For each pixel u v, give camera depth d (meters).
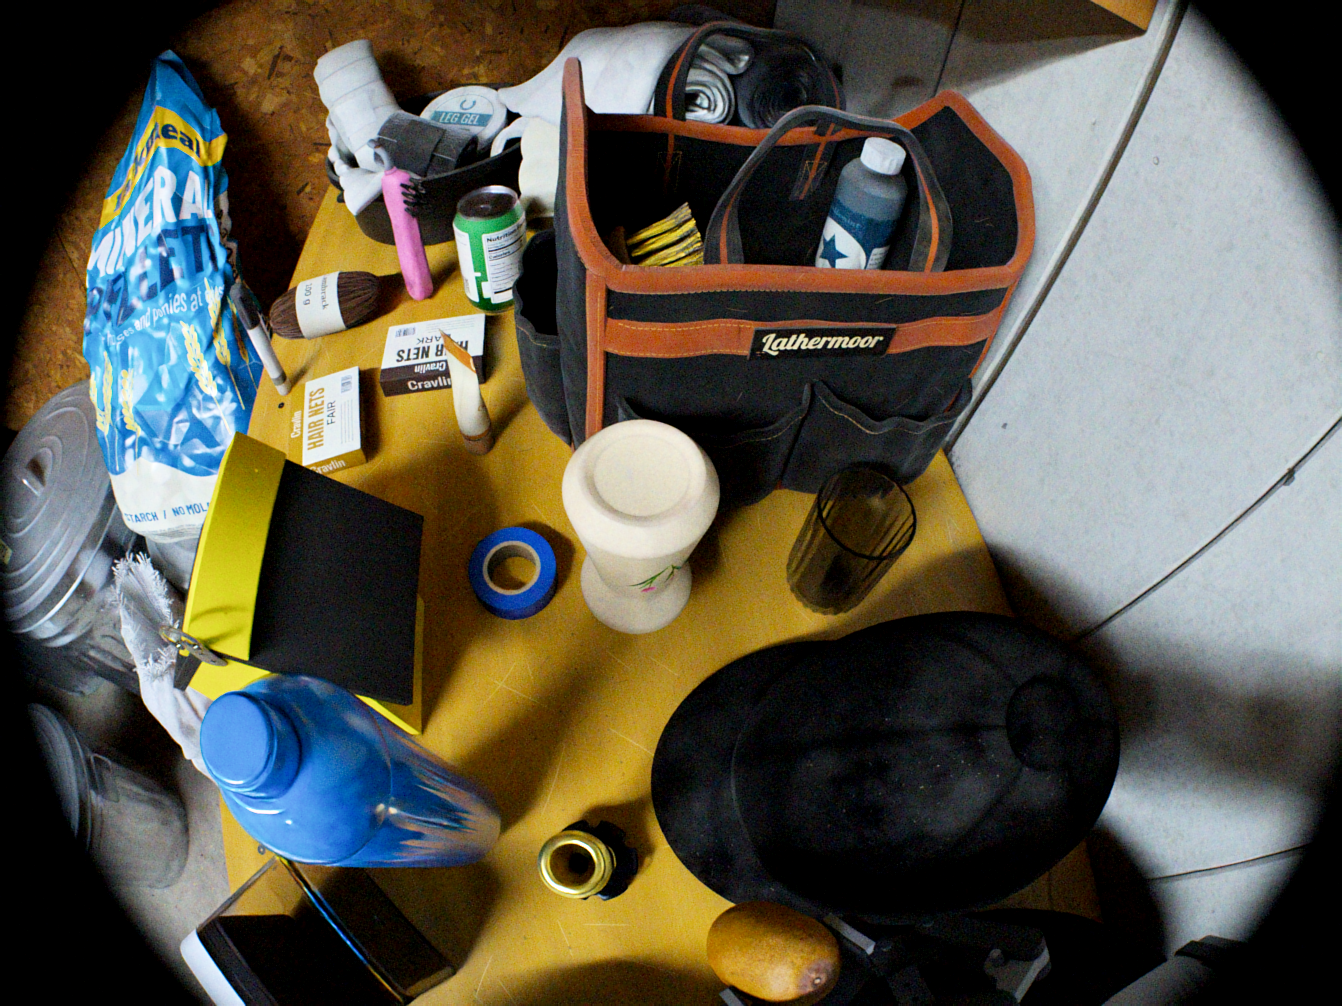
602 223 0.507
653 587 0.336
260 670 0.248
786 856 0.296
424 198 0.473
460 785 0.251
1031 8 0.290
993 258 0.391
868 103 0.541
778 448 0.402
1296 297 0.183
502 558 0.445
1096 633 0.376
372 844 0.156
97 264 0.495
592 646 0.423
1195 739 0.277
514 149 0.571
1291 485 0.208
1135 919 0.301
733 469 0.404
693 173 0.471
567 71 0.310
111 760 0.762
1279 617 0.218
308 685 0.155
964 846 0.236
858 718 0.276
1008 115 0.361
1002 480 0.472
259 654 0.243
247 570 0.249
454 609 0.424
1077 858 0.361
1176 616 0.300
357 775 0.147
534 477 0.487
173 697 0.596
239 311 0.406
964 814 0.237
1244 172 0.190
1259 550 0.233
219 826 0.965
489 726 0.385
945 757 0.246
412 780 0.184
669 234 0.364
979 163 0.371
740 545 0.475
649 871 0.348
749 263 0.581
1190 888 0.255
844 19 0.531
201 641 0.215
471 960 0.300
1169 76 0.212
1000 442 0.468
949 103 0.380
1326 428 0.181
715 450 0.382
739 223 0.537
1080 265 0.341
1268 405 0.217
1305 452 0.197
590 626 0.430
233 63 0.502
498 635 0.419
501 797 0.362
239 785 0.116
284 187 0.711
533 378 0.442
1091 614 0.380
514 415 0.516
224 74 0.509
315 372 0.522
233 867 0.294
